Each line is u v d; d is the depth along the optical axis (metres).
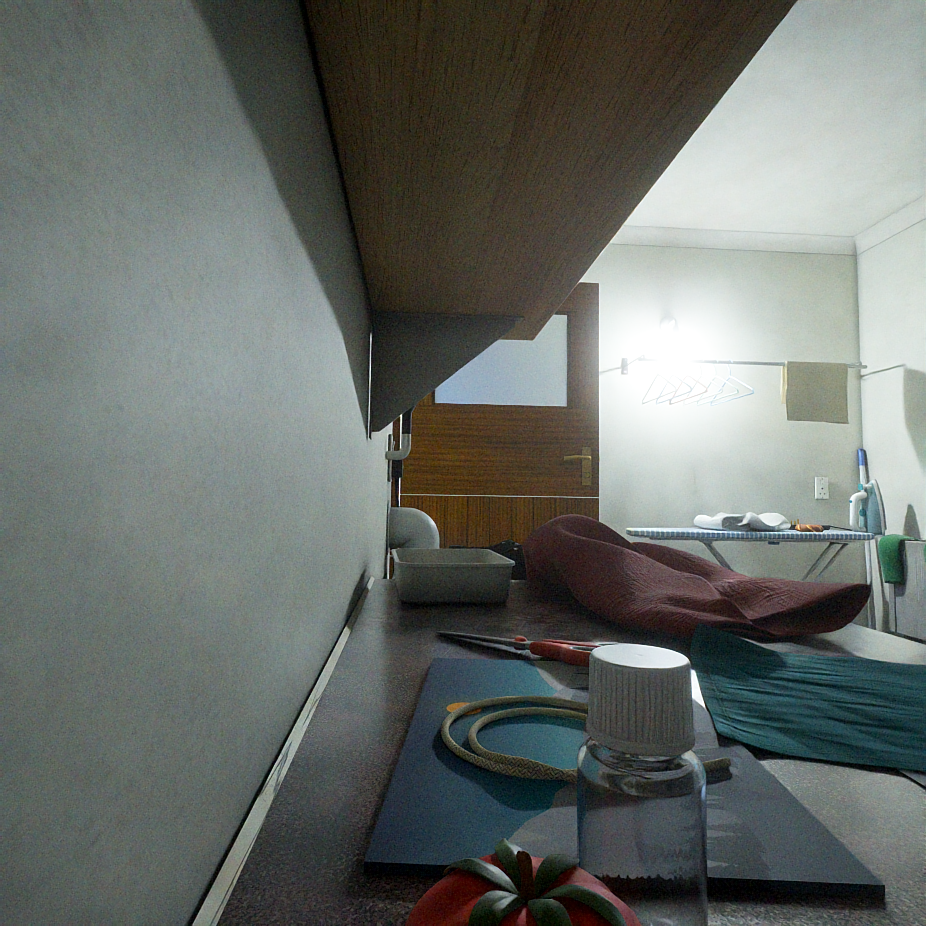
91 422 0.120
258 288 0.244
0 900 0.096
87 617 0.120
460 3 0.308
